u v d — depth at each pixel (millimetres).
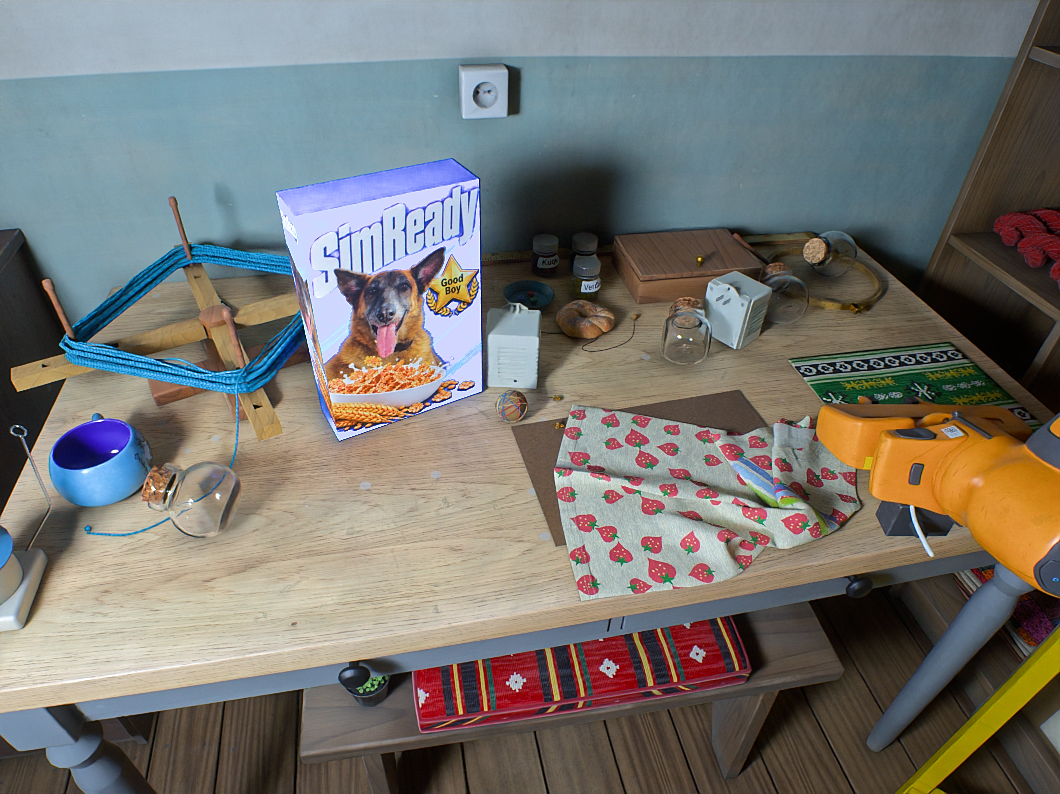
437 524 781
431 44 1017
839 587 880
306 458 855
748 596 844
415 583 719
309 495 808
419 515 790
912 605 1617
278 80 1005
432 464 853
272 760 1328
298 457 856
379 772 1070
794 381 1005
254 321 935
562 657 1013
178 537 754
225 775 1302
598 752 1362
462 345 895
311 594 704
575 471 821
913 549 779
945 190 1377
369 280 766
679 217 1295
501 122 1114
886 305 1179
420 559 743
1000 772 1339
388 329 818
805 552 764
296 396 946
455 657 796
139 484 787
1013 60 1219
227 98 1005
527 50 1051
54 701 636
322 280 736
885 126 1257
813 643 1096
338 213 701
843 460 670
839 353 1057
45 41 909
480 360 927
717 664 1012
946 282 1451
